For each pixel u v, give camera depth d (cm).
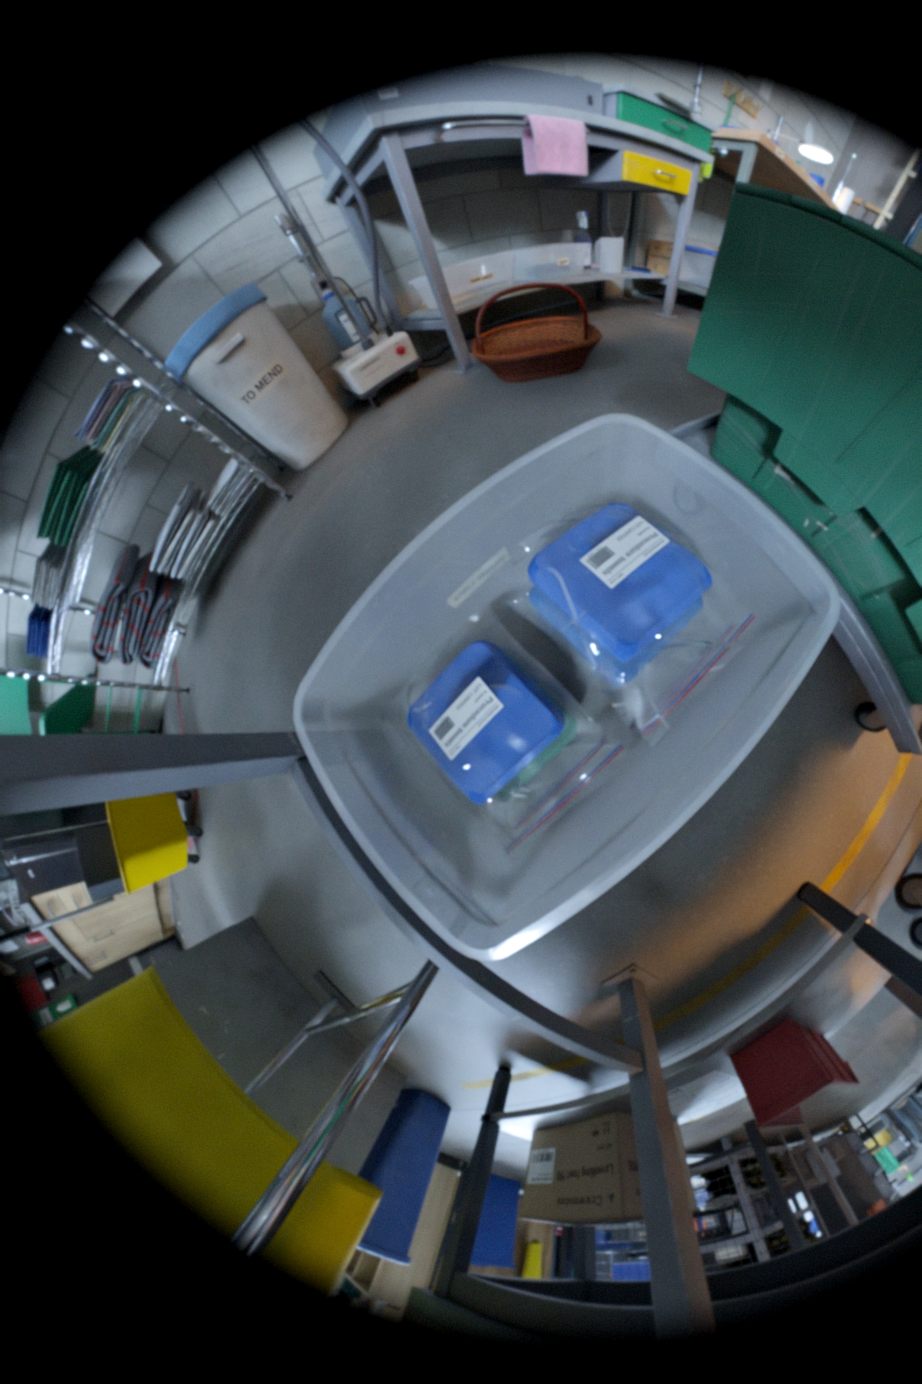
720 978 34.6
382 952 35.8
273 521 45.1
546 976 35.5
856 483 13.7
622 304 53.4
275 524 44.9
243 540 45.7
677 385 44.9
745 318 7.7
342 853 19.3
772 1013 19.5
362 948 35.8
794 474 20.5
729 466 27.0
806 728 38.0
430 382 47.6
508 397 45.0
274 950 34.6
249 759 14.0
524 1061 32.9
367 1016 33.6
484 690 26.6
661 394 44.4
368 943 36.0
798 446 15.7
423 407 46.0
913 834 35.1
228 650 42.1
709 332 10.7
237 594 43.5
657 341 48.0
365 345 26.1
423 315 28.6
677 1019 33.8
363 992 34.5
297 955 35.0
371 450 45.1
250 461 32.1
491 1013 34.6
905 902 28.6
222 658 42.0
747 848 36.8
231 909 35.5
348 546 42.3
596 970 35.5
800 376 9.6
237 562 44.9
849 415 9.3
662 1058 32.4
